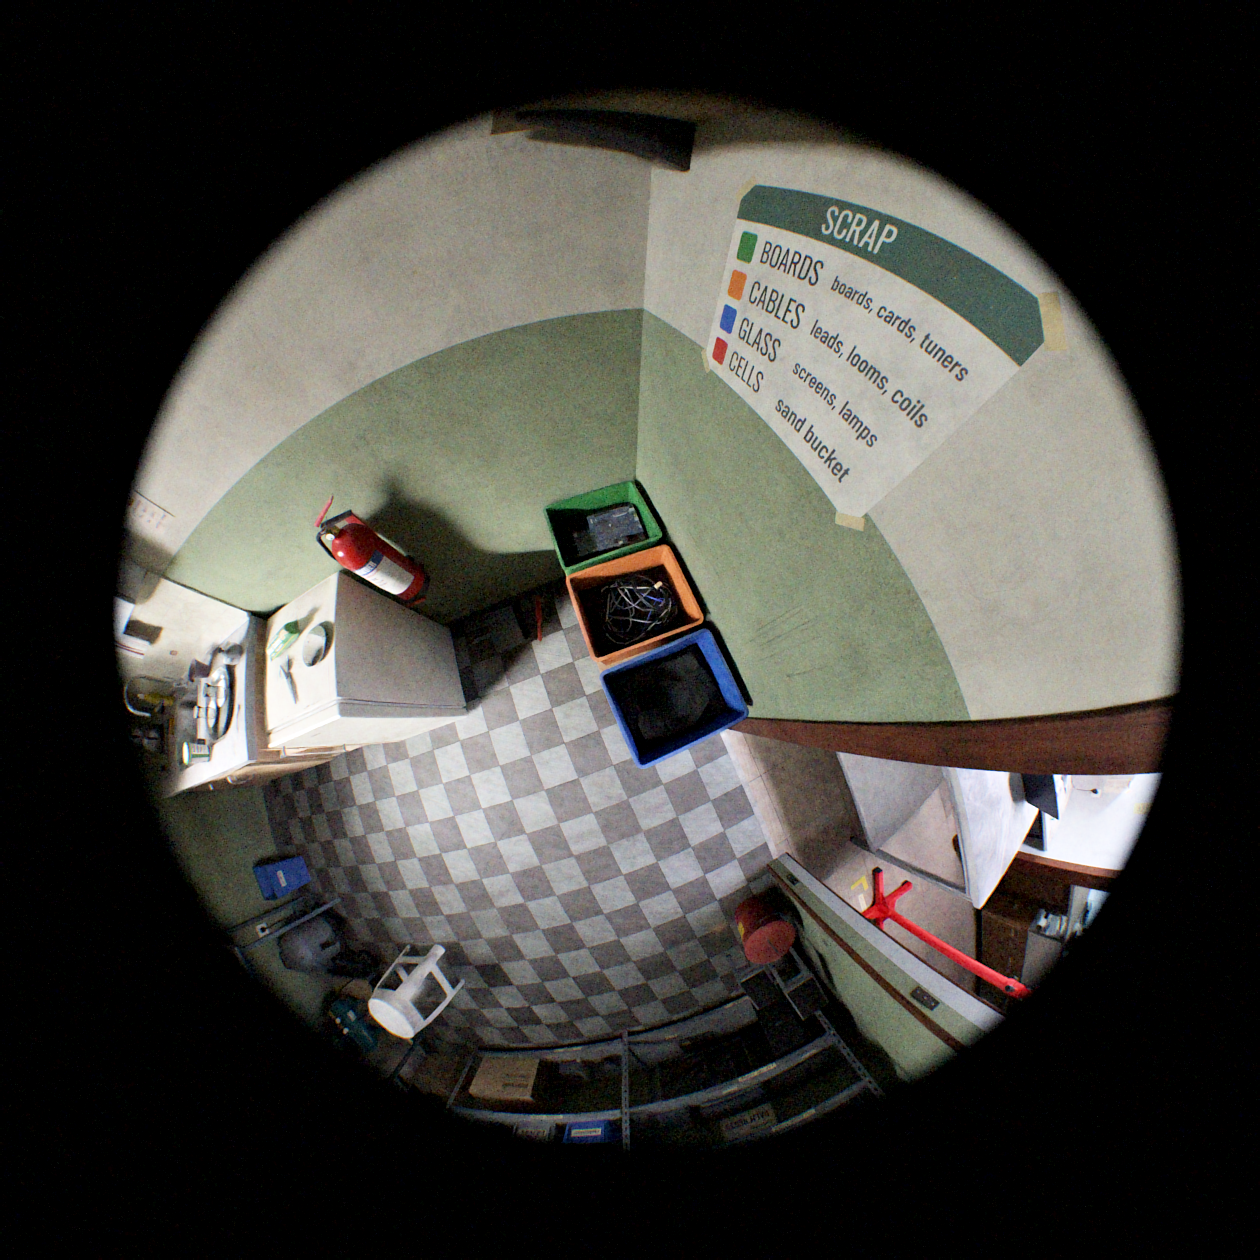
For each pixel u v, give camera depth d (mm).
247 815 646
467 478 719
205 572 294
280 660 550
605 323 468
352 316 205
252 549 399
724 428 448
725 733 1403
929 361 125
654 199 212
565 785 1269
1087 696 75
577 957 933
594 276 355
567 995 820
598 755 1331
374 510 618
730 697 832
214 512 239
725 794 1301
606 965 926
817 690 478
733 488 508
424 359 368
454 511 804
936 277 71
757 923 884
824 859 1179
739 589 643
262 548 426
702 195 159
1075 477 61
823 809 1281
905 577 249
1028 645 129
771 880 1141
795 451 329
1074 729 81
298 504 431
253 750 407
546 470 841
